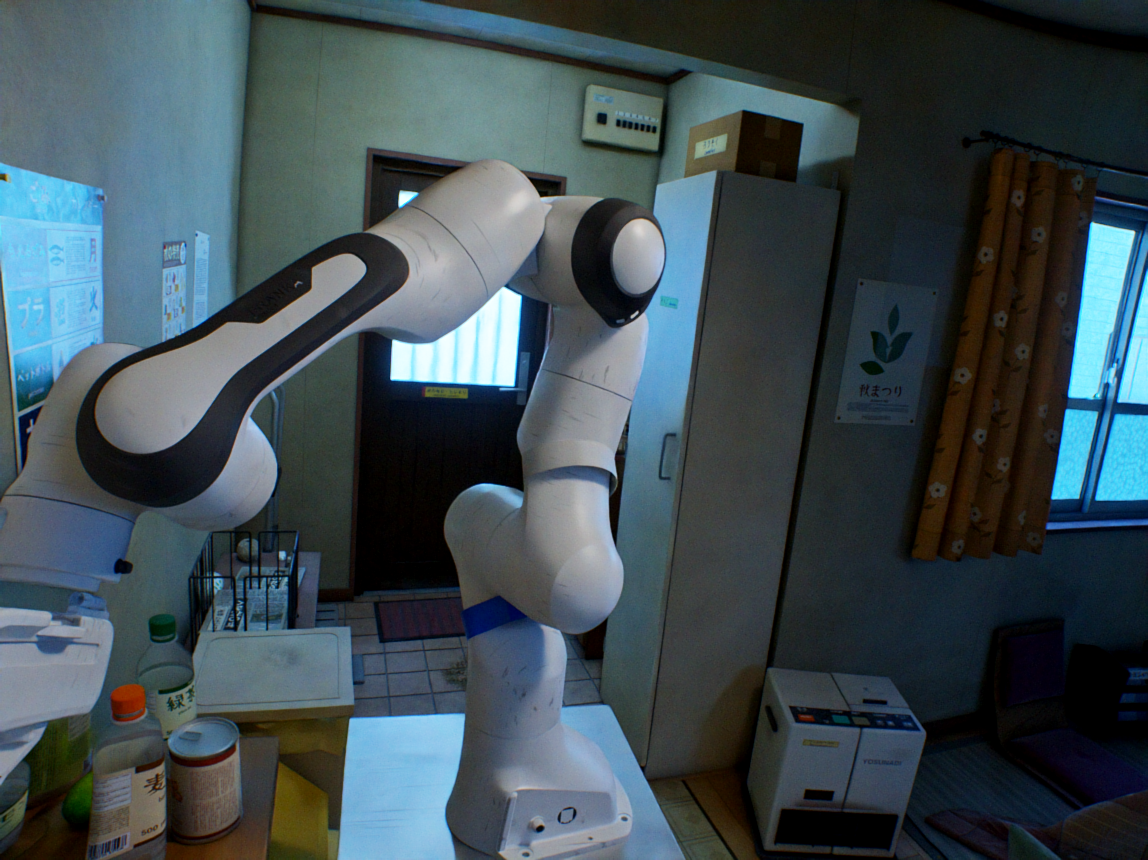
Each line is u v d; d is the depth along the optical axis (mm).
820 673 2065
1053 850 1895
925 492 2153
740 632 2150
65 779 801
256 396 463
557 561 672
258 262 2729
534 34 1669
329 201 2764
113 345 518
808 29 1797
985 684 2551
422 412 3129
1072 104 2125
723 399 1964
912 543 2274
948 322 2135
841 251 1964
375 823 791
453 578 3330
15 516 462
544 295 710
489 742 762
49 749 783
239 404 449
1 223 845
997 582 2449
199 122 1860
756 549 2105
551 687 766
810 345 2016
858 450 2126
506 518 744
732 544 2074
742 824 1997
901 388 2127
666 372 2058
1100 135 2187
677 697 2126
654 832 826
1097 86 2141
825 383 2038
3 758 484
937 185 2021
